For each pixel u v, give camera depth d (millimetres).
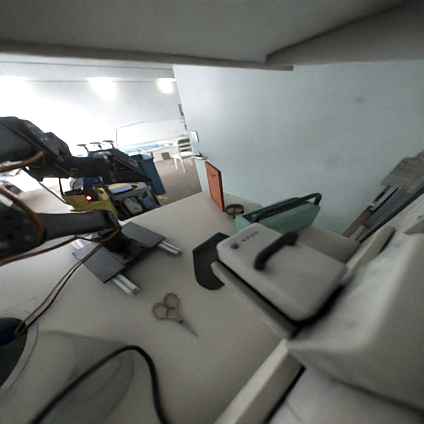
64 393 110
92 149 5501
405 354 59
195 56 179
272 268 154
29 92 4066
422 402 52
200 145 956
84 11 91
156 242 424
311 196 345
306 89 444
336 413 88
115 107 5222
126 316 289
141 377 218
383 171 435
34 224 169
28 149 223
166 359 232
